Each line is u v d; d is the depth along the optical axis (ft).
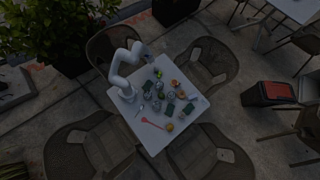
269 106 6.260
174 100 3.987
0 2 3.235
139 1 8.604
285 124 6.480
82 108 6.063
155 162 5.502
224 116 6.400
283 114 6.653
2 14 7.555
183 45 7.724
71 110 5.999
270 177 5.629
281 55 7.961
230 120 6.352
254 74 7.366
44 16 3.873
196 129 4.658
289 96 5.195
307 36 5.974
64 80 6.471
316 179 5.739
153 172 5.371
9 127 5.608
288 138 6.253
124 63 5.413
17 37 3.949
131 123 3.666
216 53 4.969
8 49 4.372
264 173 5.662
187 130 4.628
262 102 5.626
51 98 6.126
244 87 7.036
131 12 8.199
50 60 5.211
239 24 8.638
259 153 5.924
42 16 3.988
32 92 5.866
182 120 3.793
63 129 3.617
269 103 5.915
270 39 8.353
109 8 5.191
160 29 8.026
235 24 8.614
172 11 7.182
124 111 3.767
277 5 5.819
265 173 5.665
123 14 8.047
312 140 4.491
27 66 6.591
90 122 4.209
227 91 6.882
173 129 3.688
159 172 5.386
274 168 5.760
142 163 5.456
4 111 5.810
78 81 6.520
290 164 5.867
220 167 4.105
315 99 6.218
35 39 4.290
